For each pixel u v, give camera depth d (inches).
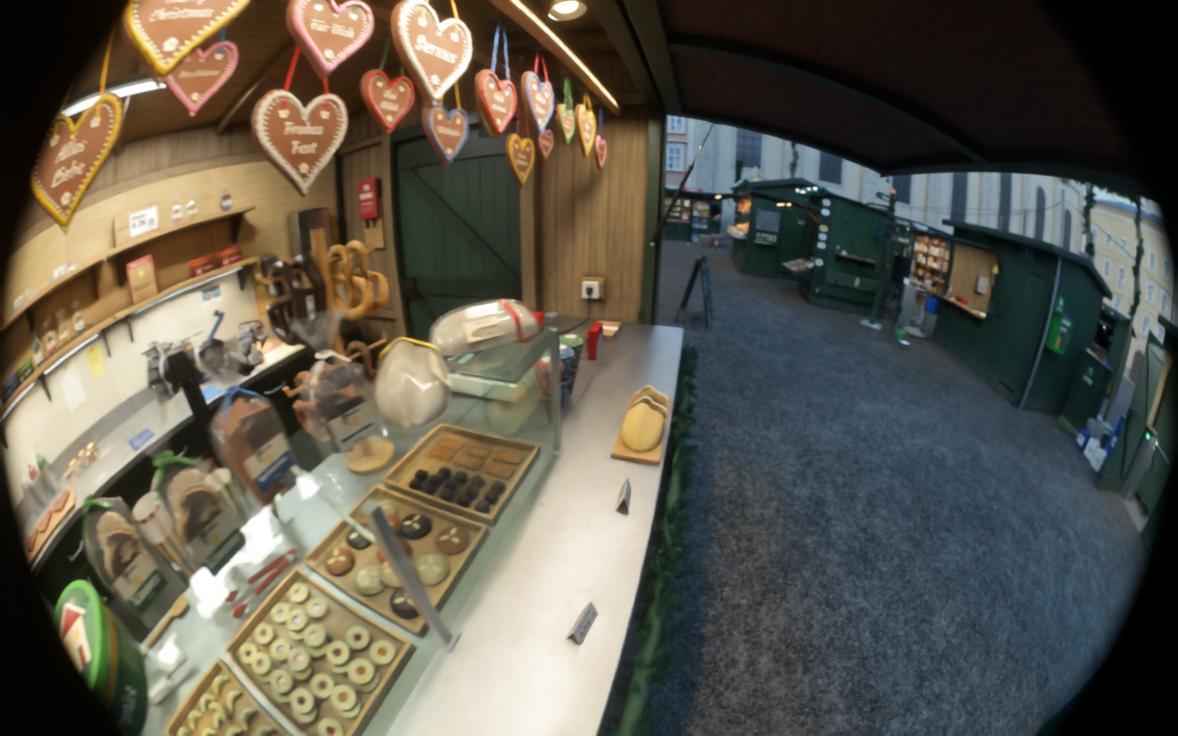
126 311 27.00
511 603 22.36
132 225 24.19
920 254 339.21
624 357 61.28
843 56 18.96
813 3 13.24
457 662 17.64
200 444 40.26
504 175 73.53
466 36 19.30
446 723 13.57
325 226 79.10
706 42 25.09
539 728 14.15
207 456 45.55
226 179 48.08
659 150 61.70
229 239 54.39
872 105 25.98
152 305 36.71
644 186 67.57
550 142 57.95
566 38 30.07
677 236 625.74
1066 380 84.19
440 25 16.68
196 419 33.22
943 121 19.61
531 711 15.16
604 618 21.59
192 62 5.78
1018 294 104.48
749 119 50.54
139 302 30.48
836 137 43.27
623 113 60.57
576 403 47.40
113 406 27.44
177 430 34.69
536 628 20.68
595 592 23.56
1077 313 68.69
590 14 39.98
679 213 625.18
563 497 32.52
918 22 8.69
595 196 70.96
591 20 42.23
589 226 74.05
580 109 45.50
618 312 80.49
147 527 10.49
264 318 69.51
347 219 88.94
